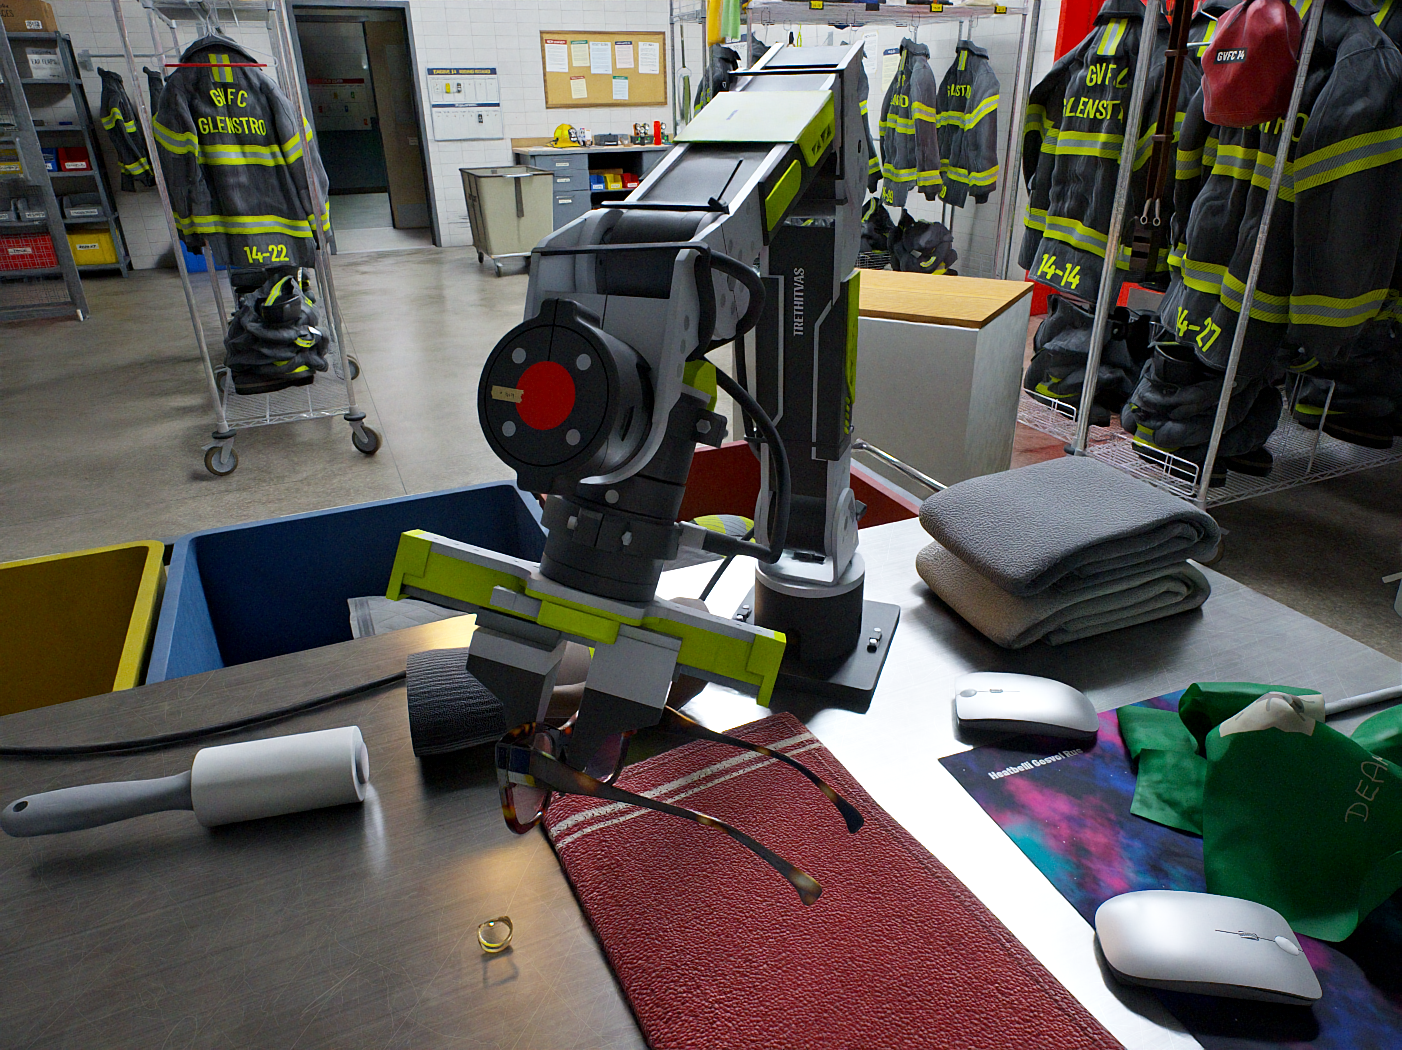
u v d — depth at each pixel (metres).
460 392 4.627
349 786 0.615
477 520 1.431
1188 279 2.759
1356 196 2.299
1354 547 2.933
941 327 2.501
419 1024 0.486
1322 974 0.504
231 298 6.939
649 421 0.370
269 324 3.820
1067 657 0.791
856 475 1.438
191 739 0.706
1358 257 2.353
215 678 0.781
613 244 0.372
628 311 0.377
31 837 0.614
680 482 0.418
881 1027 0.470
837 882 0.557
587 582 0.405
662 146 9.005
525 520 1.374
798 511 0.713
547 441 0.345
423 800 0.641
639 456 0.374
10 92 5.698
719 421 0.410
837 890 0.551
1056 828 0.607
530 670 0.418
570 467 0.341
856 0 5.800
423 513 1.392
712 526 1.472
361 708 0.739
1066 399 3.417
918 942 0.517
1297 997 0.477
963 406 2.553
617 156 9.503
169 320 6.266
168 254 8.279
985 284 2.914
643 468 0.402
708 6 5.043
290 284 4.041
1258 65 2.309
